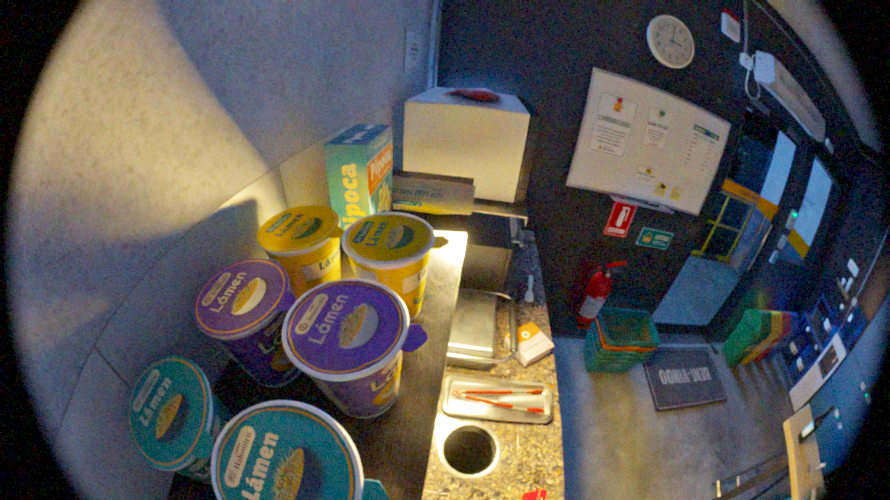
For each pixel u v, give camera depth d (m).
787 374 1.392
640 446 1.351
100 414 0.064
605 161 1.274
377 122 0.634
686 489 1.003
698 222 1.368
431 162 0.778
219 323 0.179
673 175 1.235
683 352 1.935
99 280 0.094
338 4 0.332
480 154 0.747
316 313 0.202
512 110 0.679
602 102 1.111
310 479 0.110
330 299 0.214
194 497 0.120
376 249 0.270
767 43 0.549
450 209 0.528
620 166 1.273
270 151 0.298
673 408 1.530
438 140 0.738
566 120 1.206
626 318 1.807
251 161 0.268
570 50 1.011
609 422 1.520
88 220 0.080
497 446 0.678
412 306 0.317
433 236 0.294
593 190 1.369
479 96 0.742
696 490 0.964
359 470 0.120
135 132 0.111
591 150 1.255
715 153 1.097
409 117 0.709
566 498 1.148
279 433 0.127
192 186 0.191
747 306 1.680
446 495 0.564
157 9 0.070
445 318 0.343
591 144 1.238
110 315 0.104
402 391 0.263
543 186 1.421
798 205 1.044
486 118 0.687
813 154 0.757
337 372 0.167
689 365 1.820
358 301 0.216
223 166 0.227
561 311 1.928
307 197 0.404
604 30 0.919
